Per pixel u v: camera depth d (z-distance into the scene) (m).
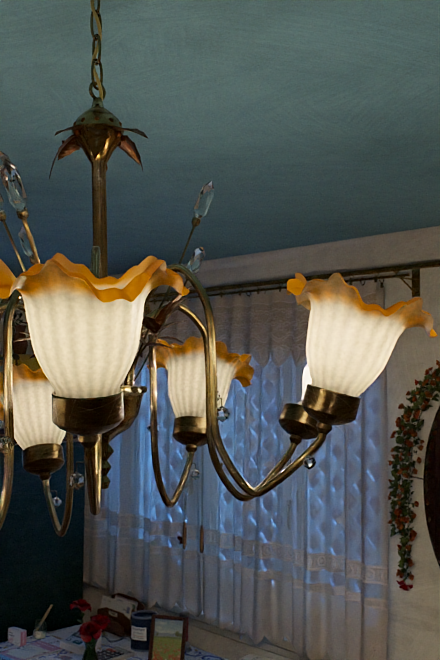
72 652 3.246
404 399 2.813
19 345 3.984
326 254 3.100
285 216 2.580
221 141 1.782
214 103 1.539
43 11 1.162
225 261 3.485
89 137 0.933
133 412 0.934
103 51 1.301
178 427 1.207
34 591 3.675
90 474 0.712
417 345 2.786
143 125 1.676
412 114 1.591
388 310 0.823
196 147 1.830
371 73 1.383
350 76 1.397
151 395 1.089
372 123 1.648
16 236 2.988
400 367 2.832
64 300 0.637
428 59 1.321
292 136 1.741
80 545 3.851
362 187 2.188
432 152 1.851
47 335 0.651
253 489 0.903
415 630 2.733
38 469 1.196
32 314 0.657
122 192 2.274
